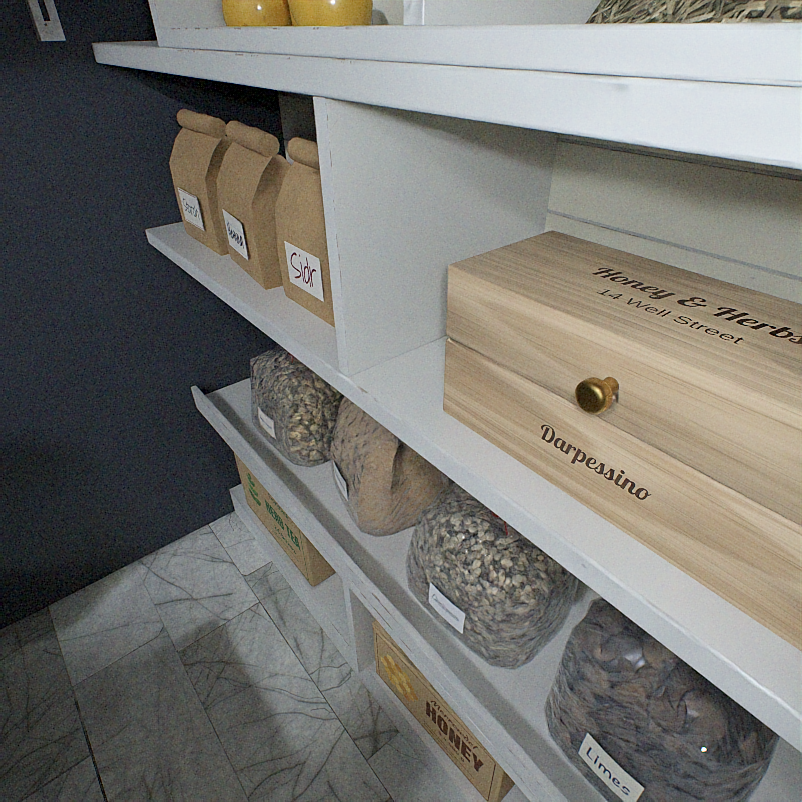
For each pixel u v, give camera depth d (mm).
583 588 749
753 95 192
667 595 330
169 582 1193
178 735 937
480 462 431
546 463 406
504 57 264
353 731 937
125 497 1153
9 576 1068
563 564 375
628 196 538
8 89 751
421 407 493
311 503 889
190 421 1170
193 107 905
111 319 973
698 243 502
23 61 748
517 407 408
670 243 524
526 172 567
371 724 946
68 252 884
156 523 1233
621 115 230
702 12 311
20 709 976
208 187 766
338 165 427
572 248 433
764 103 190
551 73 249
